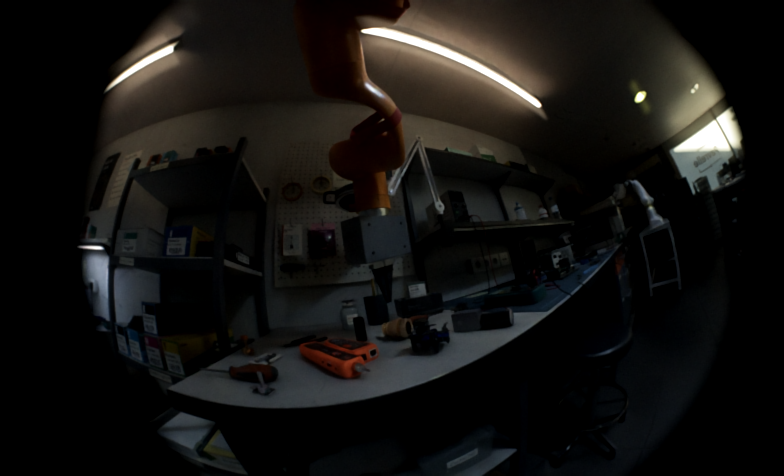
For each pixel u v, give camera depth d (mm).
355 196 387
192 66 320
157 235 233
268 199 694
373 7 123
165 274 331
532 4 442
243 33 368
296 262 665
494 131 1574
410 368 217
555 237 1489
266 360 223
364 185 373
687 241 1130
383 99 239
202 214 535
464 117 1378
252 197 604
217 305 262
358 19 138
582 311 871
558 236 1469
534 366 949
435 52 816
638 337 704
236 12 236
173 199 388
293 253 645
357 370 195
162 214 404
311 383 172
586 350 405
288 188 744
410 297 640
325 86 194
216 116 662
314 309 648
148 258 173
